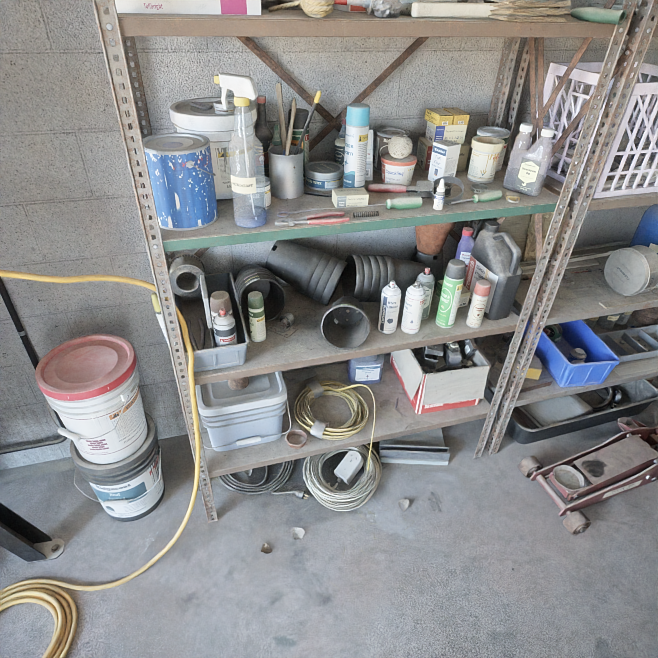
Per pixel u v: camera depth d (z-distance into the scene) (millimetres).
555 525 1925
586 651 1567
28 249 1553
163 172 1127
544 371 2174
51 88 1320
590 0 1597
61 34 1258
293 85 1471
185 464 2106
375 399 2042
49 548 1781
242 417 1692
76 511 1910
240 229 1231
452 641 1579
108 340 1640
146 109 1392
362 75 1531
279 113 1384
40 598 1637
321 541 1841
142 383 1998
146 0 953
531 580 1746
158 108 1422
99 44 1293
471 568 1775
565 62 1582
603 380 2097
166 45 1337
